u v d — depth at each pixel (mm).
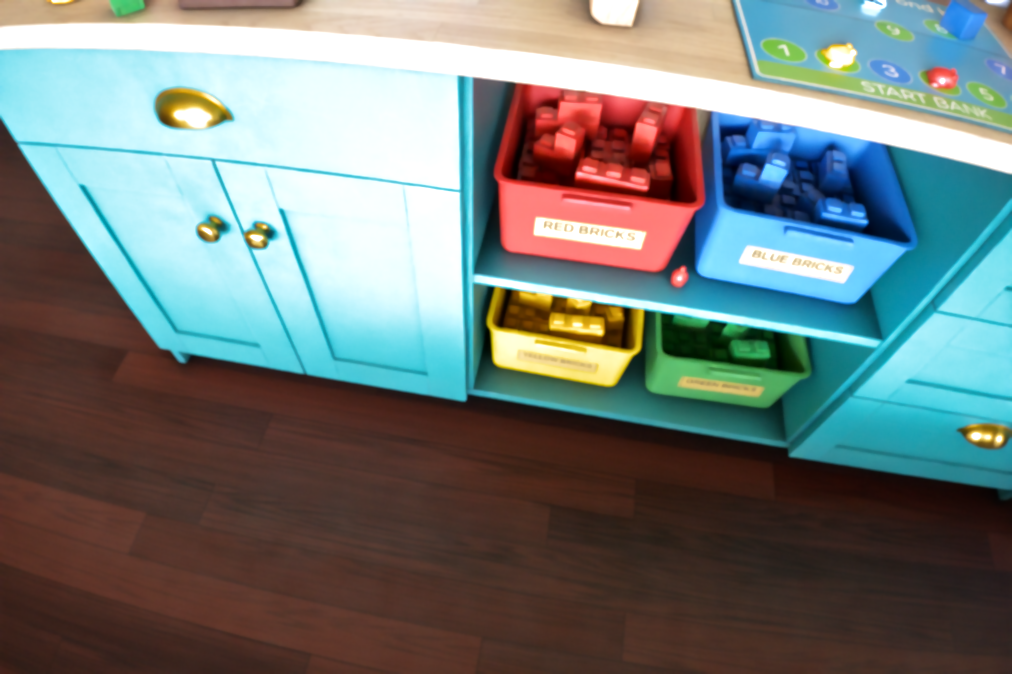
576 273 841
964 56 570
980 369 779
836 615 977
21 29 554
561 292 832
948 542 1053
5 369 1200
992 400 818
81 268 1372
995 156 492
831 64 525
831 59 526
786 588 1005
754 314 810
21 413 1141
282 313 965
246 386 1201
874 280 773
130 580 970
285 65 580
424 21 541
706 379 1036
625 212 731
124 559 989
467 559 1020
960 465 996
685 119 872
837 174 830
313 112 625
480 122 677
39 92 650
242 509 1054
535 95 918
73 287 1337
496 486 1098
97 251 910
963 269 650
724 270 821
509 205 777
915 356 773
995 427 866
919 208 742
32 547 988
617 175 747
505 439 1154
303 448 1128
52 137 711
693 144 801
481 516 1064
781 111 509
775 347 1119
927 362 790
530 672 920
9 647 886
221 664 904
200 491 1069
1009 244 589
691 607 984
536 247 839
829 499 1102
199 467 1096
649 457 1142
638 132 835
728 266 812
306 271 873
